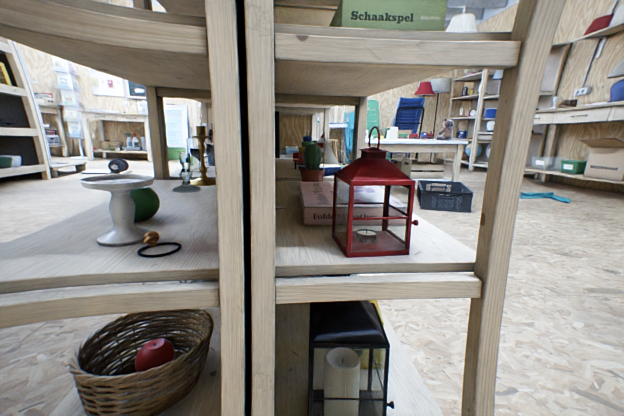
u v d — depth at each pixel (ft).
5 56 12.051
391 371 2.818
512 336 3.944
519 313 4.426
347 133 20.967
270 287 1.617
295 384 2.649
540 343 3.869
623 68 11.342
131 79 3.351
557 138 14.973
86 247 1.934
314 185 3.222
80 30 1.325
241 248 1.557
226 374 1.685
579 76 14.261
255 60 1.393
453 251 1.998
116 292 1.563
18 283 1.585
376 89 3.409
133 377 2.197
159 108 4.048
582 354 3.785
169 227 2.308
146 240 1.927
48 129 19.094
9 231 7.143
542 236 7.575
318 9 4.119
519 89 1.557
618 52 13.179
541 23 1.507
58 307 1.534
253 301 1.621
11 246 1.963
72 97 18.411
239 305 1.616
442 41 1.490
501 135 1.636
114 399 2.253
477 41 1.512
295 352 3.001
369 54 1.462
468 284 1.768
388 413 2.430
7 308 1.511
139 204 2.349
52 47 2.137
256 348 1.676
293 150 8.177
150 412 2.365
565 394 3.238
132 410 2.306
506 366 3.466
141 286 1.617
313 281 1.689
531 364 3.533
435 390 3.098
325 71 2.340
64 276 1.602
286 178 4.598
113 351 2.765
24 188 11.091
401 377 2.759
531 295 4.912
